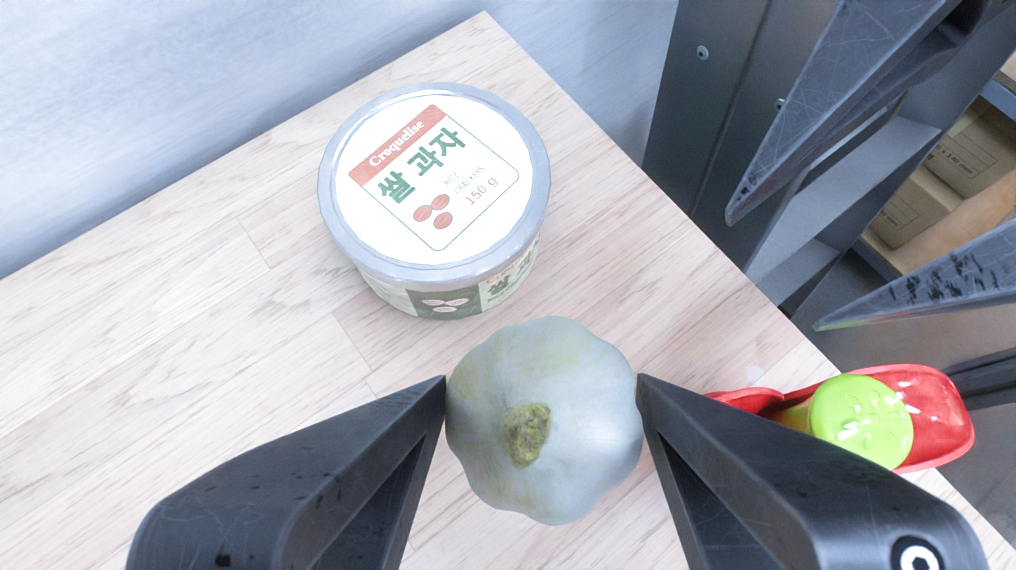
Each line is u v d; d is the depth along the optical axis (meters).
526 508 0.126
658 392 0.123
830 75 0.113
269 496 0.075
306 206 0.326
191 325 0.298
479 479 0.129
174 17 0.271
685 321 0.304
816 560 0.065
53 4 0.236
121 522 0.263
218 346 0.294
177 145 0.328
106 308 0.301
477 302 0.280
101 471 0.271
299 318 0.301
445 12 0.381
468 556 0.260
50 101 0.265
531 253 0.283
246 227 0.320
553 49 0.499
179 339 0.296
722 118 0.398
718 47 0.362
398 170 0.261
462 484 0.271
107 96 0.280
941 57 0.132
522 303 0.306
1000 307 1.251
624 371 0.128
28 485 0.268
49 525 0.262
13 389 0.285
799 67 0.322
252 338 0.296
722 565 0.100
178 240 0.317
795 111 0.117
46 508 0.265
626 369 0.129
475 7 0.396
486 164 0.263
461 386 0.130
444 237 0.248
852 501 0.070
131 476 0.270
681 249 0.319
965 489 1.108
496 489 0.124
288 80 0.342
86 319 0.299
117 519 0.263
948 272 0.102
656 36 0.605
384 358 0.294
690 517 0.108
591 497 0.125
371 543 0.106
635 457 0.125
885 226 1.124
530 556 0.260
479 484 0.130
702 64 0.381
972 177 0.970
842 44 0.112
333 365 0.292
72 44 0.252
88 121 0.284
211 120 0.329
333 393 0.286
